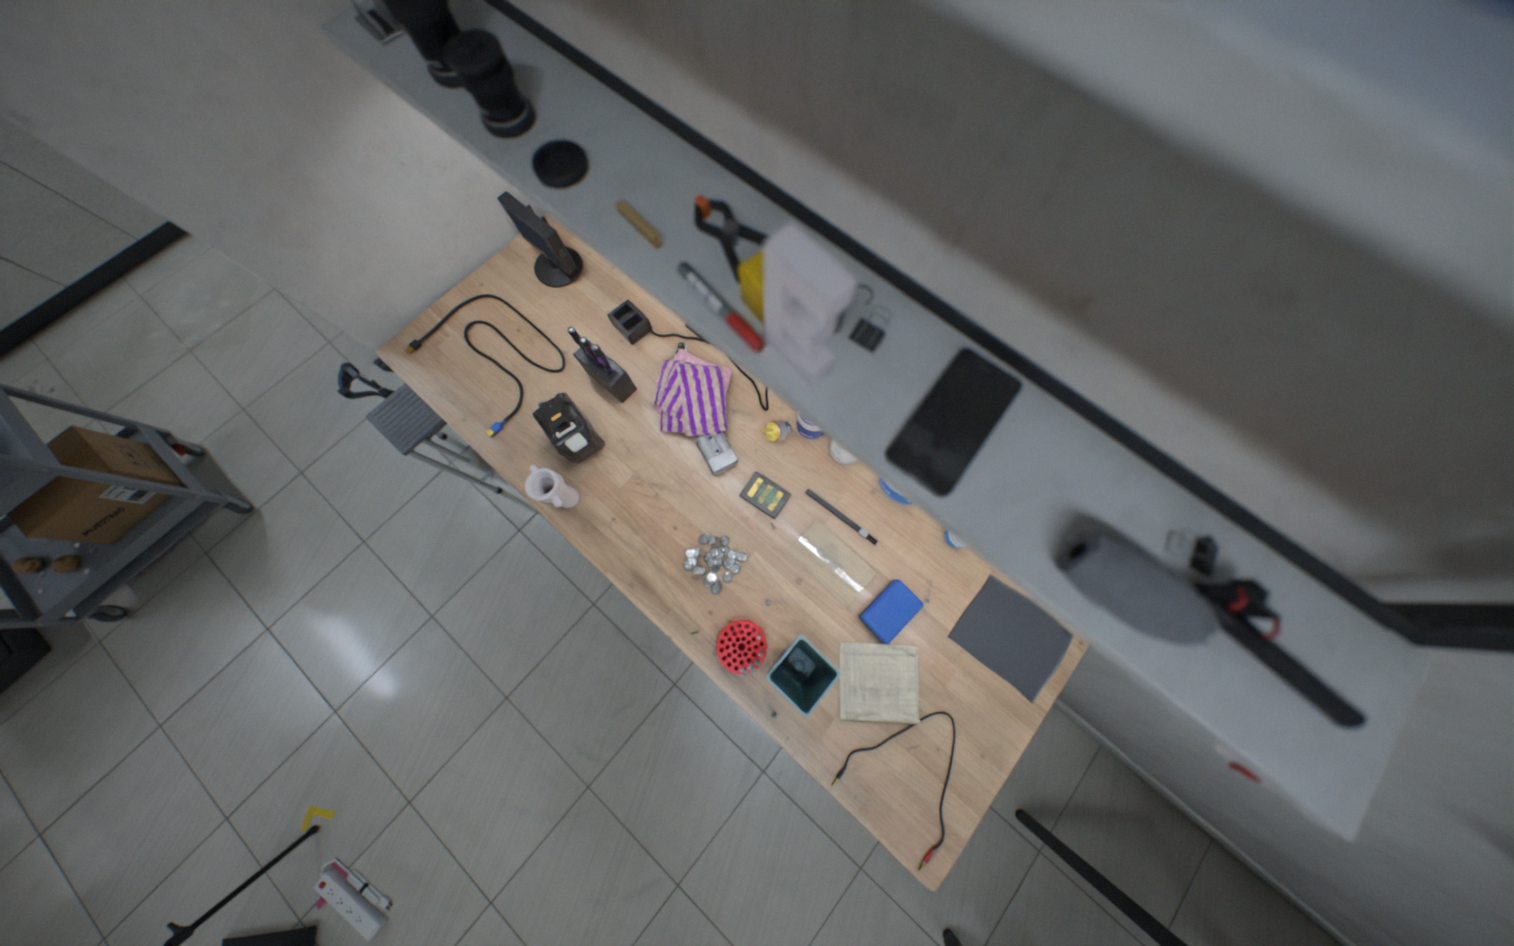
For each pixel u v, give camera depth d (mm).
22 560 1421
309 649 1558
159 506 1512
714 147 481
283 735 1485
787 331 405
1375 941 1151
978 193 396
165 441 1640
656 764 1470
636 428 821
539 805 1437
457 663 1549
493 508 1696
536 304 891
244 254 649
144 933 1341
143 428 1567
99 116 491
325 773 1456
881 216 486
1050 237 383
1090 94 297
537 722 1501
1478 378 274
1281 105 98
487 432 810
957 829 656
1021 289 439
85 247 1811
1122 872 1400
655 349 865
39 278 1774
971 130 362
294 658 1550
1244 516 380
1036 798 1452
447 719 1502
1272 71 96
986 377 419
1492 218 91
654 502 784
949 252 462
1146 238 336
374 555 1646
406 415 1299
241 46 533
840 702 697
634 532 770
